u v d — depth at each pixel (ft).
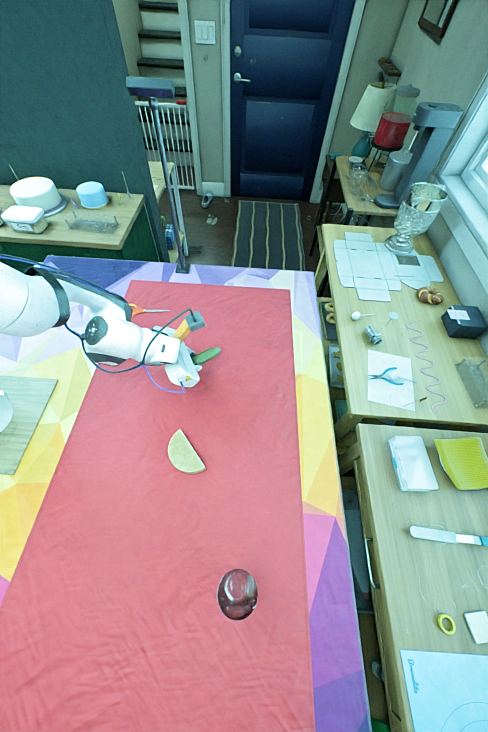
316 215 9.268
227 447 2.644
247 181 9.967
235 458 2.591
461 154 4.572
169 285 3.814
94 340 1.925
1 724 1.696
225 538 2.249
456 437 2.874
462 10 4.613
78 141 4.303
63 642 1.897
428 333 3.797
